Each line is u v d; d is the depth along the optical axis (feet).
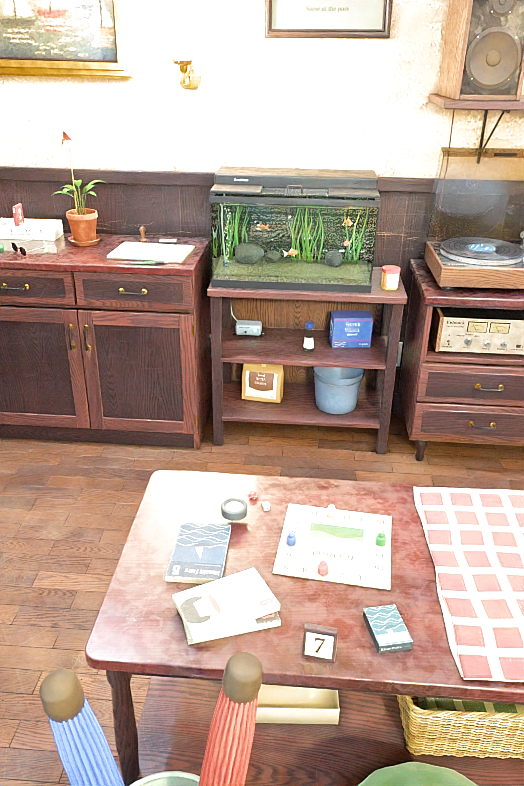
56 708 2.854
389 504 5.297
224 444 9.495
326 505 5.275
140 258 8.265
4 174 9.139
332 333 9.148
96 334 8.624
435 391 8.470
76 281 8.289
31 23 8.288
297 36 8.101
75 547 7.546
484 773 4.706
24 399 9.158
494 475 8.906
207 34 8.228
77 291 8.348
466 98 7.415
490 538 4.906
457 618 4.215
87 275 8.242
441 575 4.551
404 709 4.874
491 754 4.796
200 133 8.758
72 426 9.270
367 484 5.531
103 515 8.056
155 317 8.426
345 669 3.907
